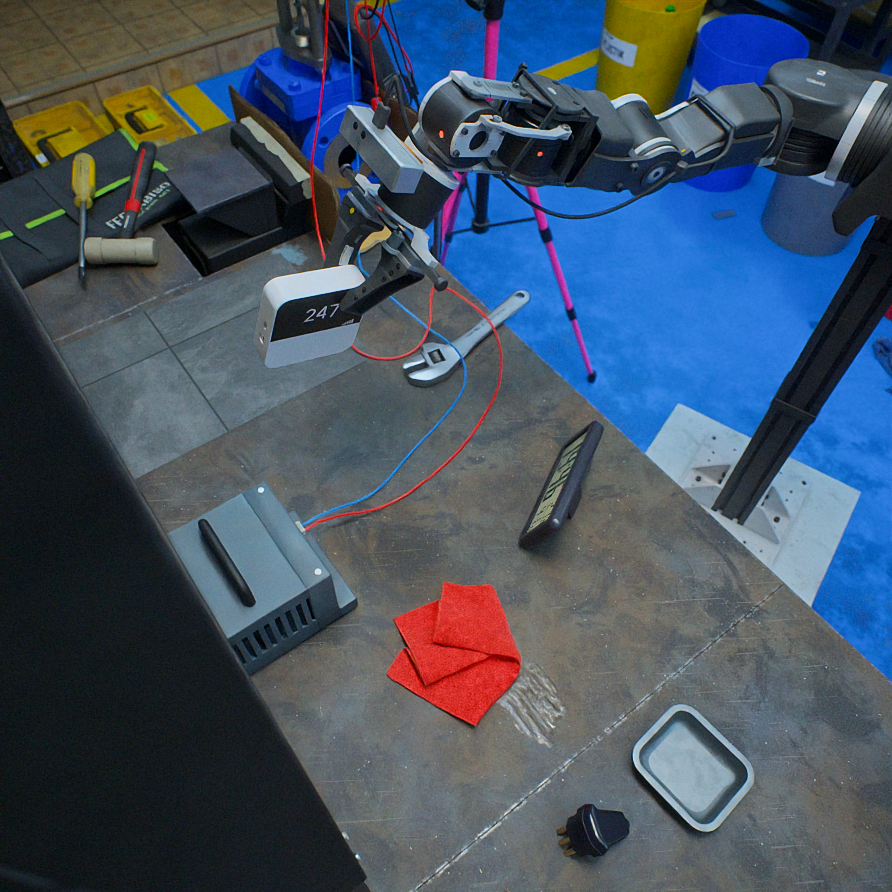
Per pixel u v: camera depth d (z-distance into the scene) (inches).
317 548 34.03
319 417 39.72
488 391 40.90
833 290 93.70
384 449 38.55
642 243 98.57
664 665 32.09
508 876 27.42
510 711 30.87
